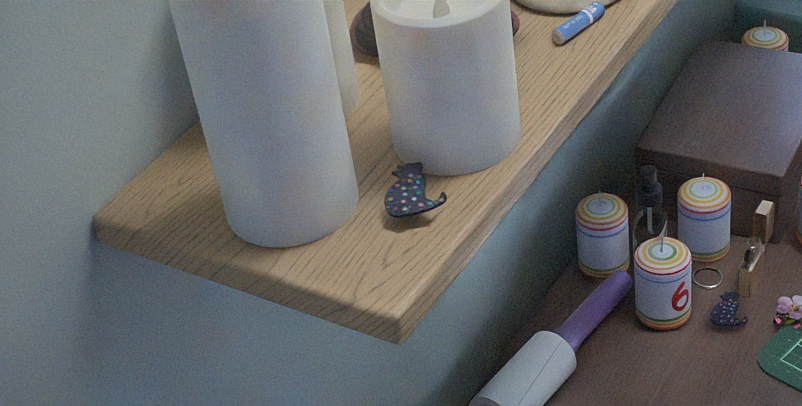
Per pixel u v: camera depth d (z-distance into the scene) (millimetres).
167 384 883
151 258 769
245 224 732
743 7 1531
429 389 1221
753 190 1317
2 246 728
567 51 851
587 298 1277
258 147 693
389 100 760
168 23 799
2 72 698
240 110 679
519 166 767
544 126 792
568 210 1403
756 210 1276
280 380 1001
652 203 1301
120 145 789
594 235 1297
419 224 735
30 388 773
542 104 809
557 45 857
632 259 1352
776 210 1316
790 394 1191
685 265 1229
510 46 743
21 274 745
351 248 727
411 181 749
